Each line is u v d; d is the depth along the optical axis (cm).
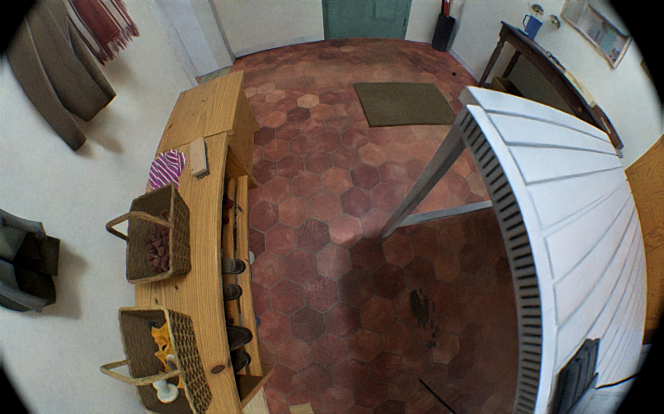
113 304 39.6
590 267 10.7
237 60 176.9
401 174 111.0
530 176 16.6
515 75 97.4
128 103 52.3
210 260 53.3
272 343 83.7
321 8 142.2
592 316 7.9
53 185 21.9
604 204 13.2
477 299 82.4
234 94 80.1
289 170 116.2
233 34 152.7
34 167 13.9
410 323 83.0
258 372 66.3
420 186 49.3
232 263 81.5
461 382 66.2
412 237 98.1
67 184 27.6
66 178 27.0
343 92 139.5
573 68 37.1
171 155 64.6
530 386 9.1
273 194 111.3
